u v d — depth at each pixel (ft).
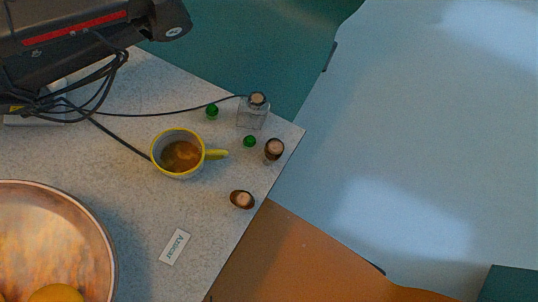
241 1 3.889
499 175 5.302
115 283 2.127
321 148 5.214
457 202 5.206
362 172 5.194
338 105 5.326
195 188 2.613
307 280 3.495
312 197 5.099
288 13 3.876
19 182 2.170
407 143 5.297
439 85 5.463
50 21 1.792
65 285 2.091
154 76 2.722
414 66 5.487
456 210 5.187
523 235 5.187
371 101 5.364
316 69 3.801
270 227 3.520
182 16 2.030
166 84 2.718
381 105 5.364
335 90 5.359
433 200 5.190
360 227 5.074
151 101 2.692
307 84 3.766
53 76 2.212
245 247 3.489
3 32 1.758
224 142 2.676
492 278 4.787
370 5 5.599
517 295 4.315
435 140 5.328
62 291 2.037
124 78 2.707
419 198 5.183
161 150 2.580
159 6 1.869
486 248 5.129
